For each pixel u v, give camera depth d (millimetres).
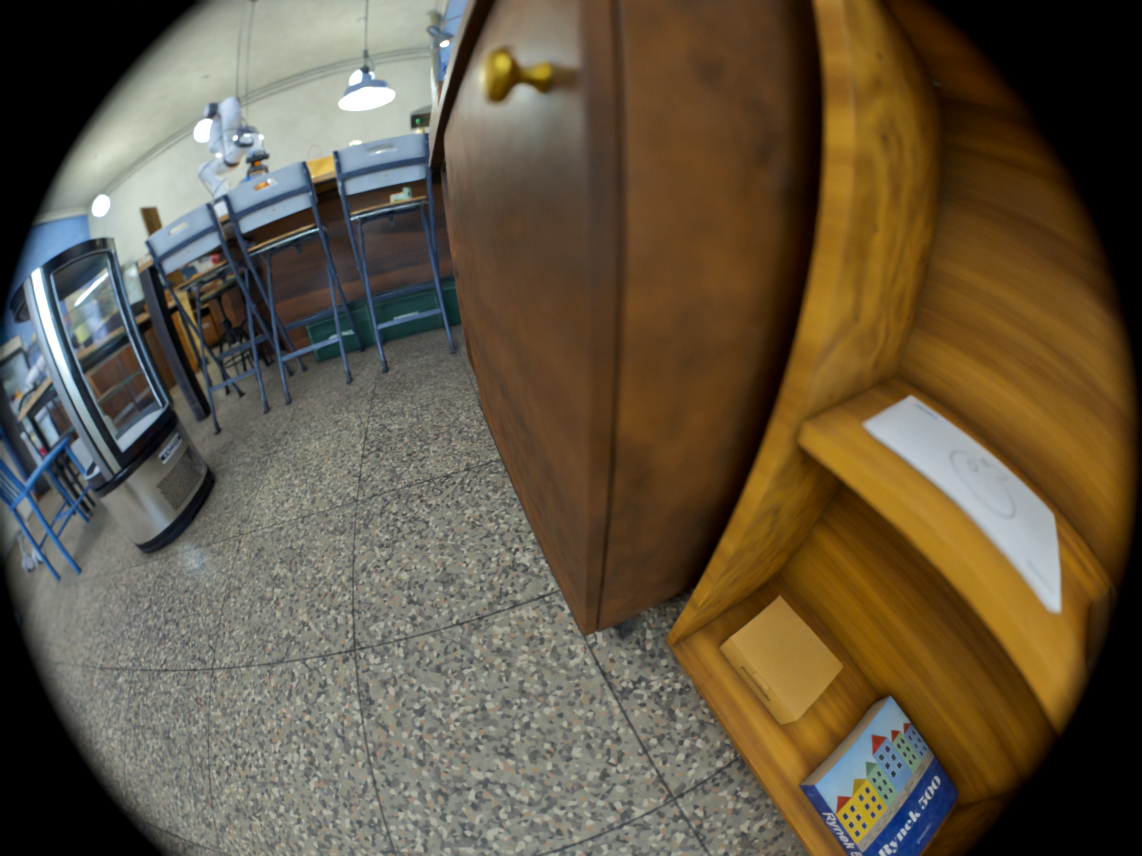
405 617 513
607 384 183
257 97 1550
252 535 632
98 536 473
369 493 766
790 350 234
